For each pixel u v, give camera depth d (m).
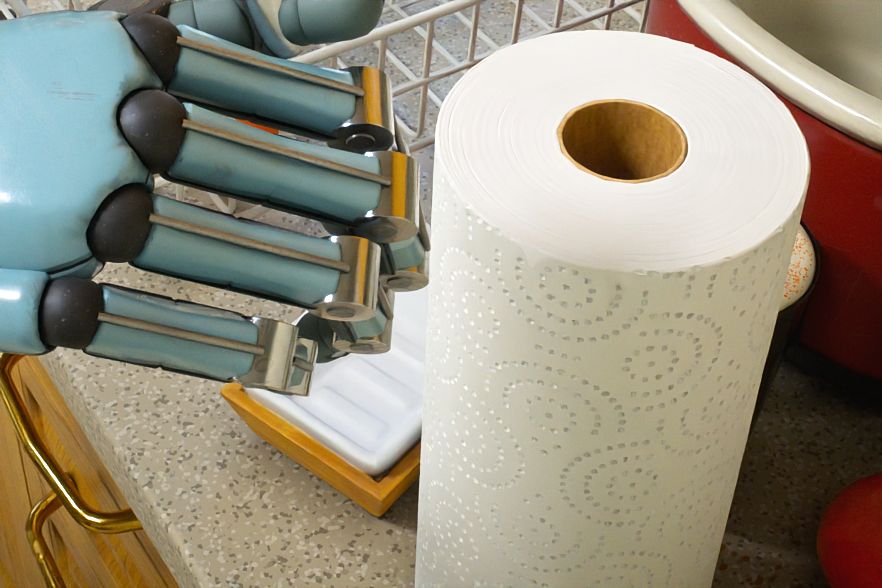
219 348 0.365
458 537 0.593
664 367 0.504
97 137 0.356
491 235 0.492
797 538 0.739
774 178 0.511
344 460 0.719
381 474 0.717
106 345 0.353
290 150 0.376
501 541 0.574
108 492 0.980
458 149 0.516
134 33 0.372
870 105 0.694
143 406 0.785
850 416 0.797
